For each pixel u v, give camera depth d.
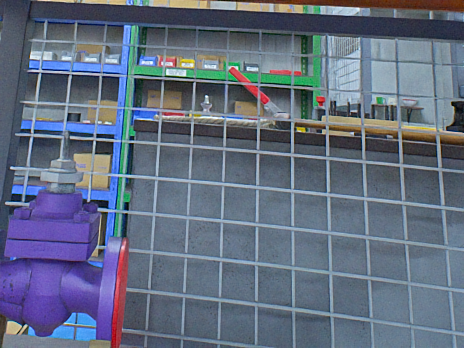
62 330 2.632
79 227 0.606
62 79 4.198
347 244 0.837
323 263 0.835
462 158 0.850
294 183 0.862
